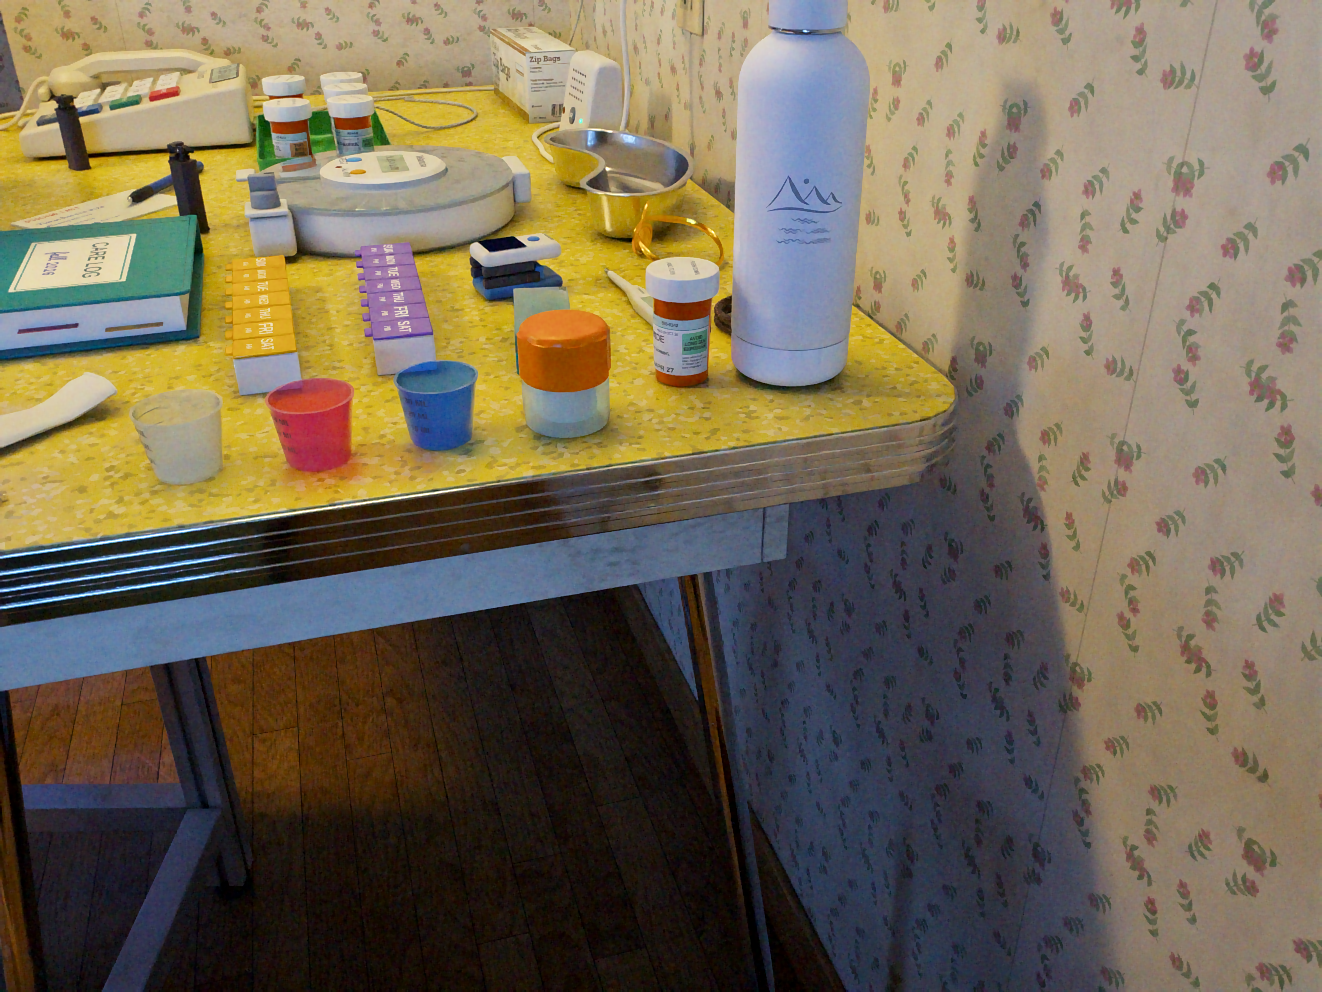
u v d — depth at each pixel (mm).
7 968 770
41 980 784
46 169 1167
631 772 1471
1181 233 533
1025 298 658
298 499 579
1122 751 632
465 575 713
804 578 1050
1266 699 523
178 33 1474
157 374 716
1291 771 515
